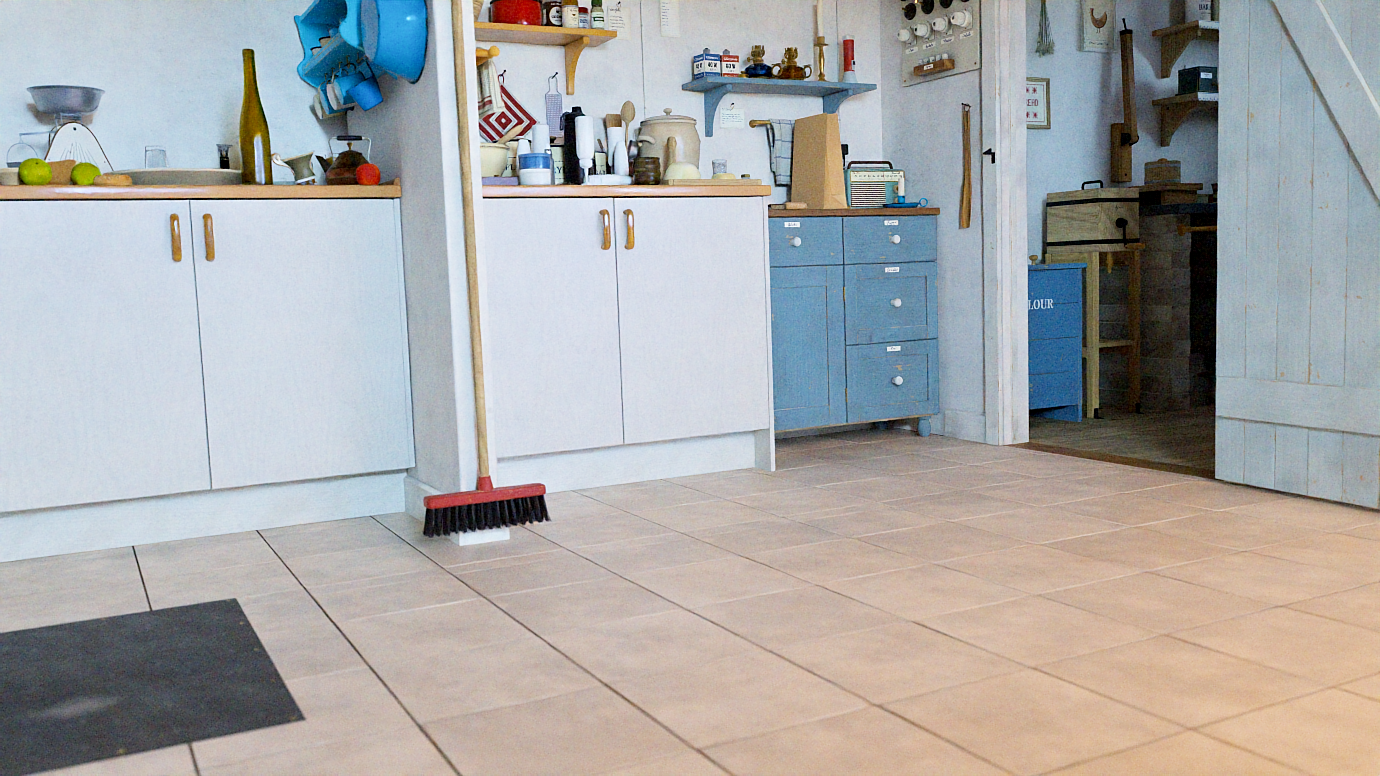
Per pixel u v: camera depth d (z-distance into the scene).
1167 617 2.114
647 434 3.560
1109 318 5.102
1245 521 2.839
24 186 2.749
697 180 3.583
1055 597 2.263
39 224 2.785
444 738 1.679
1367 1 2.793
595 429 3.480
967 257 4.223
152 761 1.635
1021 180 4.084
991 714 1.693
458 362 2.865
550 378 3.404
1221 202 3.227
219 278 2.976
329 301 3.104
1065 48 5.000
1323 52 2.889
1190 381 4.954
